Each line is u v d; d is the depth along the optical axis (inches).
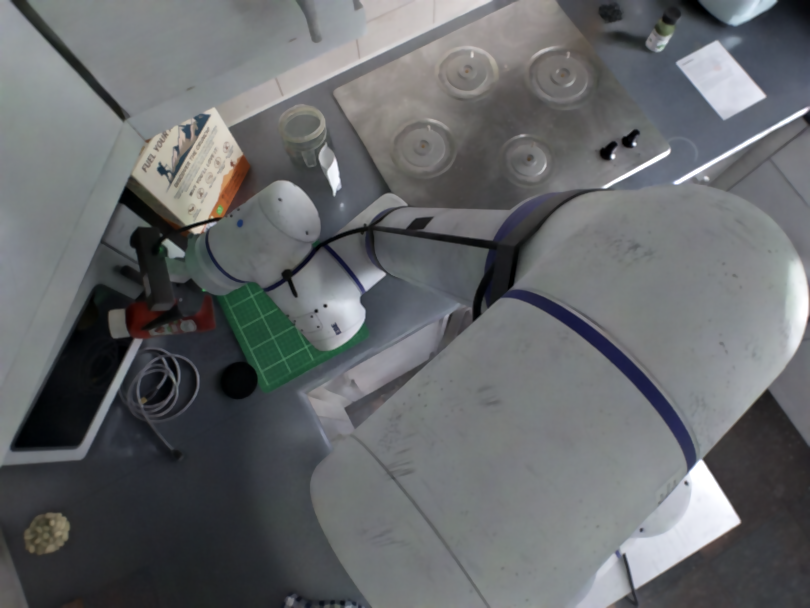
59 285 22.66
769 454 72.63
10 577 36.67
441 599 8.11
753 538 69.88
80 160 21.84
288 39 24.69
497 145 45.04
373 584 8.21
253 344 41.05
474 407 9.16
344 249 30.45
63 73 19.80
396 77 46.91
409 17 46.09
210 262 29.24
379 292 42.14
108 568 37.08
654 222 10.15
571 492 8.54
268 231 27.56
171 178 35.45
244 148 45.62
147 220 43.98
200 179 38.73
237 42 23.32
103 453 39.14
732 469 72.19
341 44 27.01
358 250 30.26
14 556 37.33
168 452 39.12
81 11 18.54
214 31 22.20
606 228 10.72
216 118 37.83
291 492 38.31
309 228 28.61
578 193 13.42
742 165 57.06
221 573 36.95
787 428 73.50
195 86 24.49
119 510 38.09
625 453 8.75
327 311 30.32
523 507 8.41
